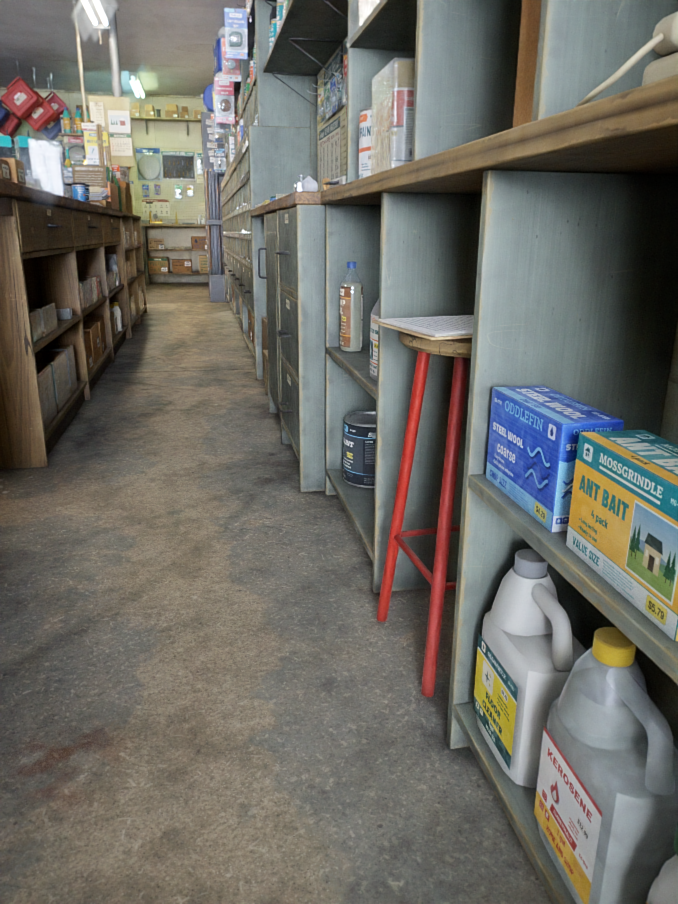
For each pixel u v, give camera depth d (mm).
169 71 8990
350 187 1562
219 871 907
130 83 9739
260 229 3684
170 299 8538
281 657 1365
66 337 3318
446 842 953
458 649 1067
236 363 4414
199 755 1107
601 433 714
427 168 1039
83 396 3383
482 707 1022
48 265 3208
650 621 609
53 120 9234
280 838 957
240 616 1509
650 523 603
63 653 1372
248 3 3727
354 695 1254
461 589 1035
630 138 577
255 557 1783
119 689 1265
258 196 3633
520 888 887
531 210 883
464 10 1274
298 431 2223
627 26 839
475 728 1042
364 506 1885
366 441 1982
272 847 943
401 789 1043
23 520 1999
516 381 951
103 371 4091
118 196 5146
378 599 1584
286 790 1039
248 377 3992
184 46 7770
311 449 2196
